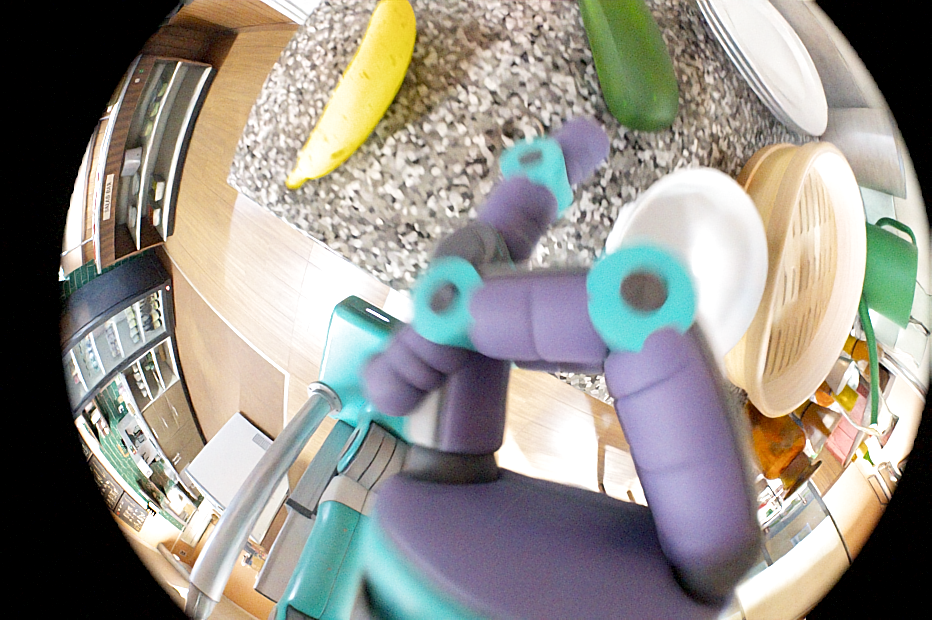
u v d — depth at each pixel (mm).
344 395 484
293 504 291
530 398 1308
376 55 92
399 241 166
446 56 122
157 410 1006
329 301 1156
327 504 225
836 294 137
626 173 147
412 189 155
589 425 1375
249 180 147
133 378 805
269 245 1058
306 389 1367
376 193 155
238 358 1335
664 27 99
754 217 87
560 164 54
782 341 167
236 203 969
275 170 146
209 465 954
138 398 771
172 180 757
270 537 1422
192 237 1021
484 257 51
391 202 157
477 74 127
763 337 114
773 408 141
